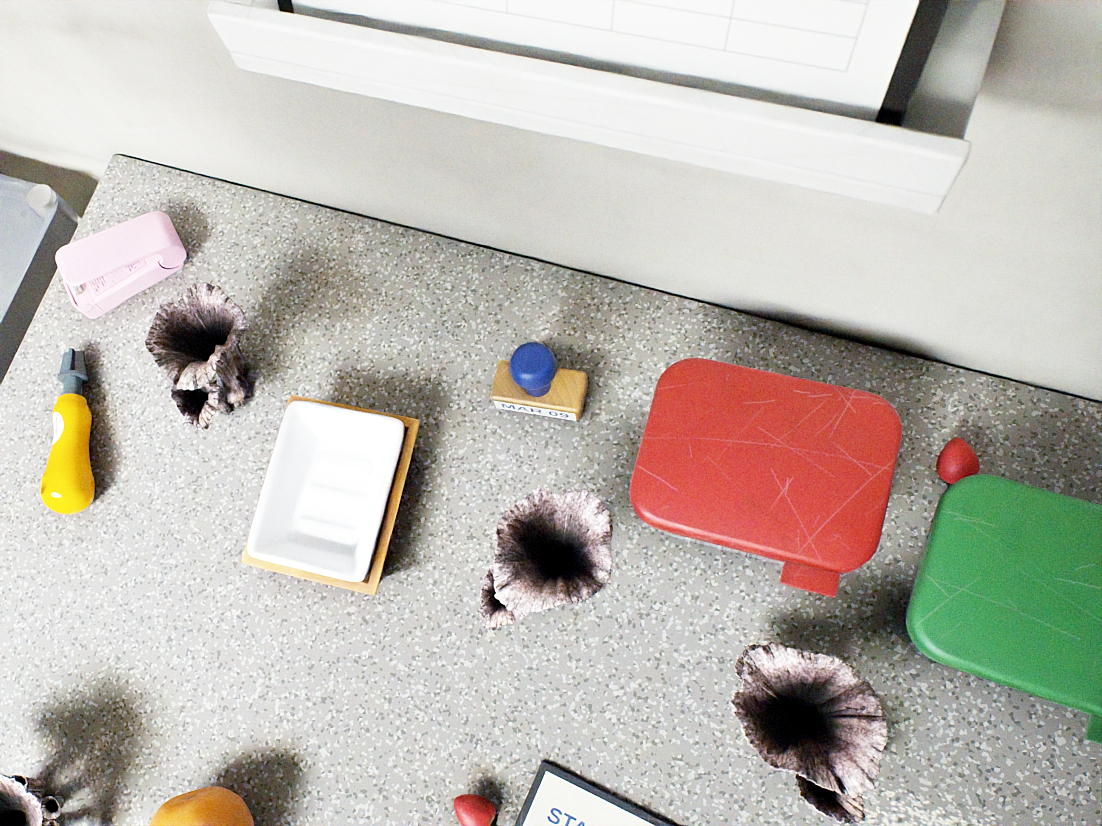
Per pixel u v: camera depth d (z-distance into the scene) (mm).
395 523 717
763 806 612
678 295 721
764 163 346
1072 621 533
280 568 689
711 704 635
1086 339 575
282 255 802
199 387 686
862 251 577
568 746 648
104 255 785
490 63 355
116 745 719
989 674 536
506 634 677
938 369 660
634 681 650
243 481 754
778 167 345
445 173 680
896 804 596
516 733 658
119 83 741
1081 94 407
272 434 760
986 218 506
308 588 719
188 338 731
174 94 723
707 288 694
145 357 805
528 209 684
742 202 576
